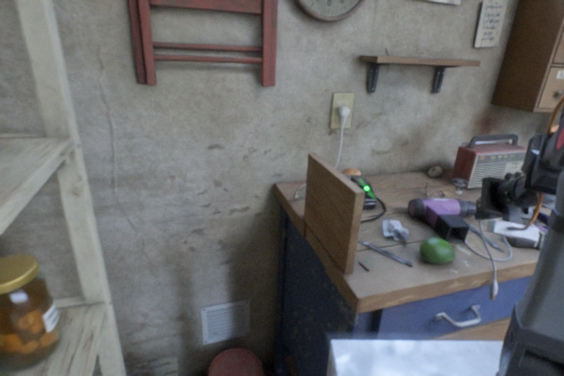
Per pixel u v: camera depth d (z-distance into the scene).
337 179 0.704
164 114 0.972
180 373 1.365
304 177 1.199
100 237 1.050
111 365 0.721
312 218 0.857
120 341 1.218
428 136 1.304
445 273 0.730
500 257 0.799
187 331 1.296
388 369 0.516
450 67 1.156
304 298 1.047
